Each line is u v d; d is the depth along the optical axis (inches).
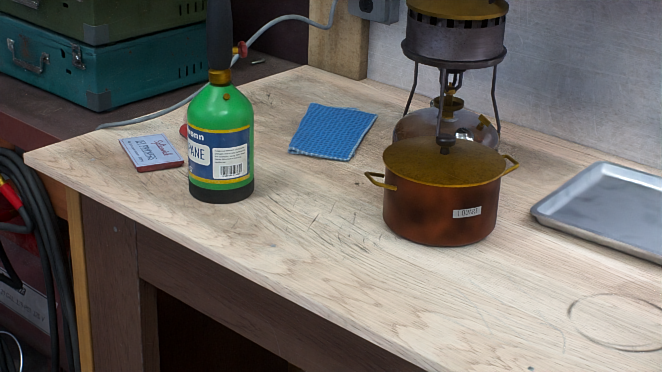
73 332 78.20
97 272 66.33
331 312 48.98
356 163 64.94
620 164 66.25
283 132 69.35
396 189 54.50
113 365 68.58
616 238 54.74
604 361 45.63
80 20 75.23
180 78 82.68
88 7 74.02
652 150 65.74
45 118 76.61
